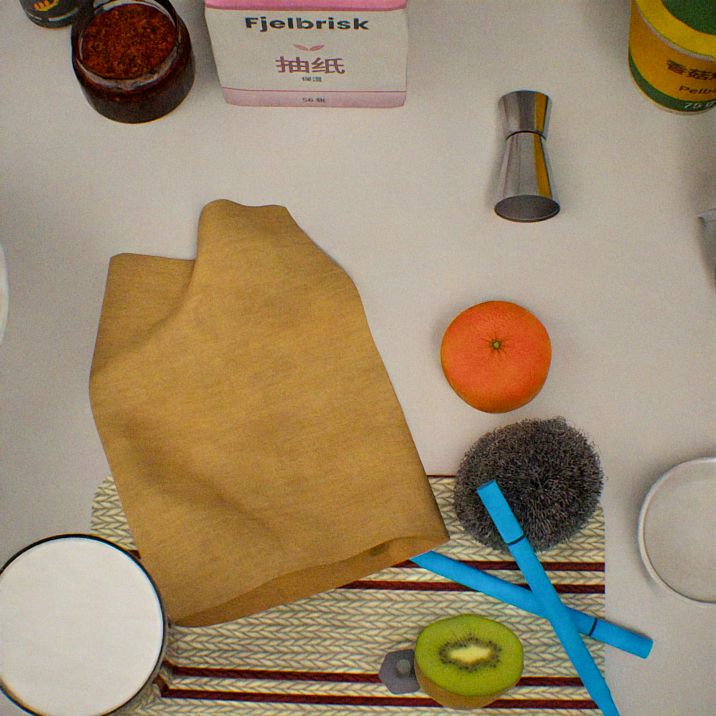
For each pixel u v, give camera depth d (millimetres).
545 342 808
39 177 887
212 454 823
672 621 799
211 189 882
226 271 819
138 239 873
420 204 876
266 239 840
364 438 826
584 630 786
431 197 877
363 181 881
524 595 791
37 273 869
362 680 791
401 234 870
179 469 813
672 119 889
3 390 848
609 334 849
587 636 795
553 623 773
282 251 840
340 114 895
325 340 845
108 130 895
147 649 653
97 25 874
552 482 813
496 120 891
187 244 872
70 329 858
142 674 650
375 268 865
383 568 800
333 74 851
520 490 820
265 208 866
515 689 787
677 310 853
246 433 833
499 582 794
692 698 786
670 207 872
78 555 666
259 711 787
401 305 857
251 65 844
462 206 875
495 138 888
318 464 817
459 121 891
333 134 891
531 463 789
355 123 893
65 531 822
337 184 881
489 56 904
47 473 833
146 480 800
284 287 830
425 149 886
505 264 863
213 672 794
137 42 869
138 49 868
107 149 892
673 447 829
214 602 774
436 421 837
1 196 884
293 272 833
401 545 801
